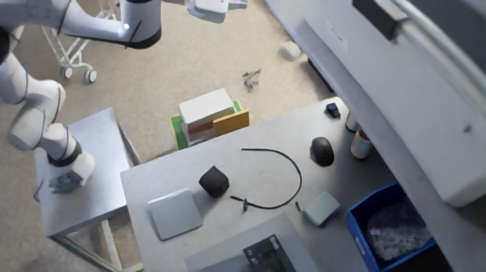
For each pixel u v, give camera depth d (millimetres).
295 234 829
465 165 355
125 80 2685
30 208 2024
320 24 604
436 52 337
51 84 939
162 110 2481
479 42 182
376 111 540
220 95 1822
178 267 876
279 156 1073
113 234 1931
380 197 898
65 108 2540
